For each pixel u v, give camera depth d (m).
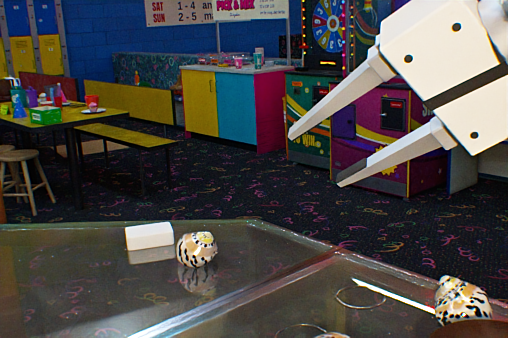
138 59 8.601
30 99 4.726
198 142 6.773
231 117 6.292
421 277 1.044
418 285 1.037
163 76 8.200
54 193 5.038
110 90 5.338
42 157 6.375
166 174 5.480
